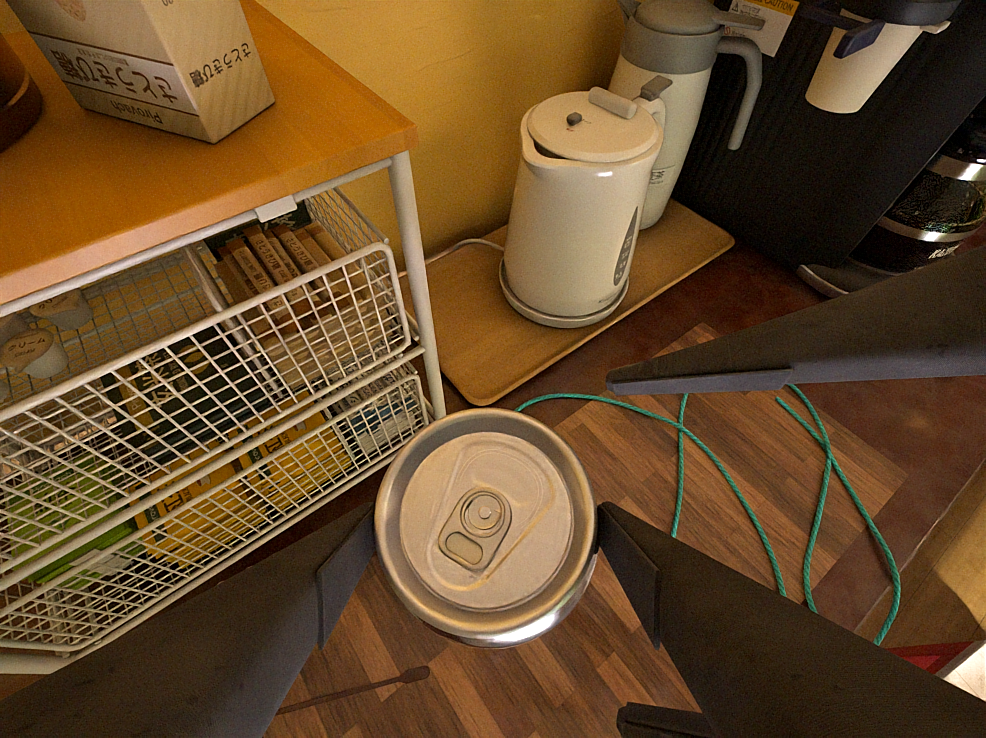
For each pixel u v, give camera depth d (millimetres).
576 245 462
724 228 670
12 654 306
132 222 171
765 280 618
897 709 50
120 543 296
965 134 461
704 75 510
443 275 614
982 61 397
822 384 523
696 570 87
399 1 411
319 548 99
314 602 88
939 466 466
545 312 548
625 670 366
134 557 315
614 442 480
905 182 482
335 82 236
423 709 351
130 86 194
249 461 380
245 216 199
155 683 55
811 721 50
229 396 288
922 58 423
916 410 503
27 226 170
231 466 391
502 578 115
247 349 267
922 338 109
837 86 425
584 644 376
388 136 208
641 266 624
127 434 261
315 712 350
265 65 247
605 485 453
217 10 183
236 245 317
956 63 408
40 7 180
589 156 397
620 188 419
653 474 460
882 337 112
